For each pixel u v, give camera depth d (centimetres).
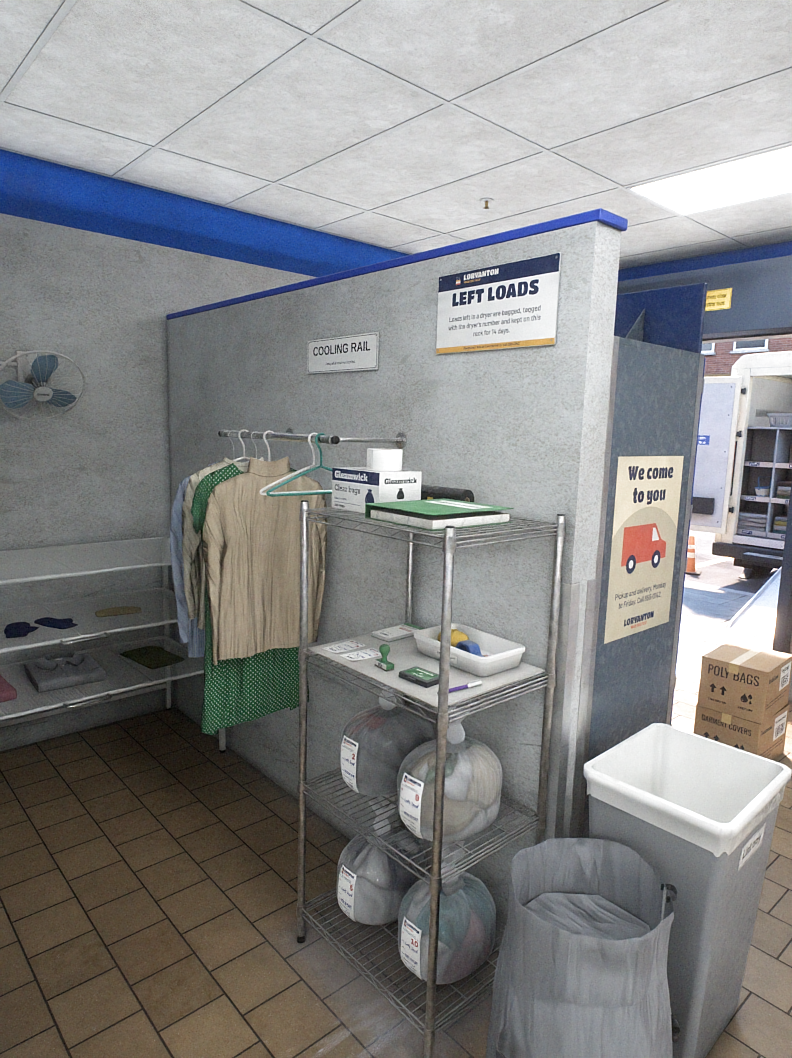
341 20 202.4
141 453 368.6
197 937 222.0
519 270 191.7
